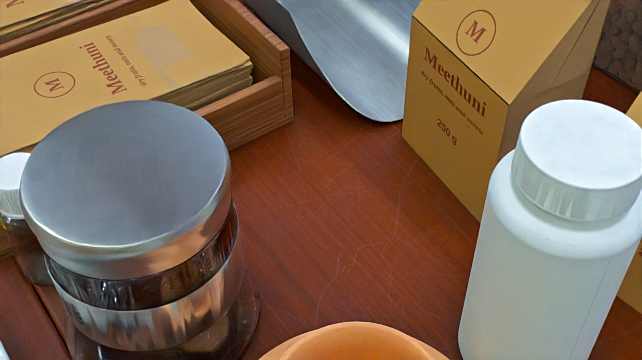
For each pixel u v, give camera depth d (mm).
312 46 672
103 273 377
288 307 499
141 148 405
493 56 472
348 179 572
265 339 484
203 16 634
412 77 551
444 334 484
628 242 355
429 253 526
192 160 398
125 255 365
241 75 594
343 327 408
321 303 501
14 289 511
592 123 359
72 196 383
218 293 423
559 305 379
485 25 479
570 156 345
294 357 399
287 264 521
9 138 529
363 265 520
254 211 553
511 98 460
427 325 489
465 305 447
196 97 582
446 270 516
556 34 446
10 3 651
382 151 590
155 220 372
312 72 652
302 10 710
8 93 560
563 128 357
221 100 563
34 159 401
